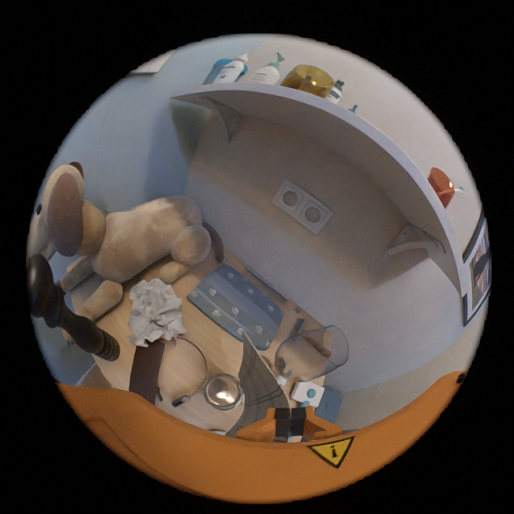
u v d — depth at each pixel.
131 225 0.207
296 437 0.176
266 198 0.372
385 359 0.401
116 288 0.200
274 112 0.166
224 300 0.351
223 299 0.352
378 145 0.081
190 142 0.336
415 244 0.170
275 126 0.251
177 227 0.306
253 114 0.223
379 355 0.411
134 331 0.190
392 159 0.082
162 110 0.155
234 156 0.344
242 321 0.339
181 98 0.138
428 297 0.223
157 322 0.249
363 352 0.449
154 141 0.228
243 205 0.416
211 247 0.488
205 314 0.322
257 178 0.353
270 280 0.506
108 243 0.165
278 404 0.084
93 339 0.090
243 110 0.209
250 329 0.335
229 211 0.449
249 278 0.474
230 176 0.384
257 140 0.292
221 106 0.198
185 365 0.230
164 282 0.312
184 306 0.316
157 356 0.184
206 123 0.306
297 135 0.245
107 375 0.112
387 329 0.352
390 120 0.093
